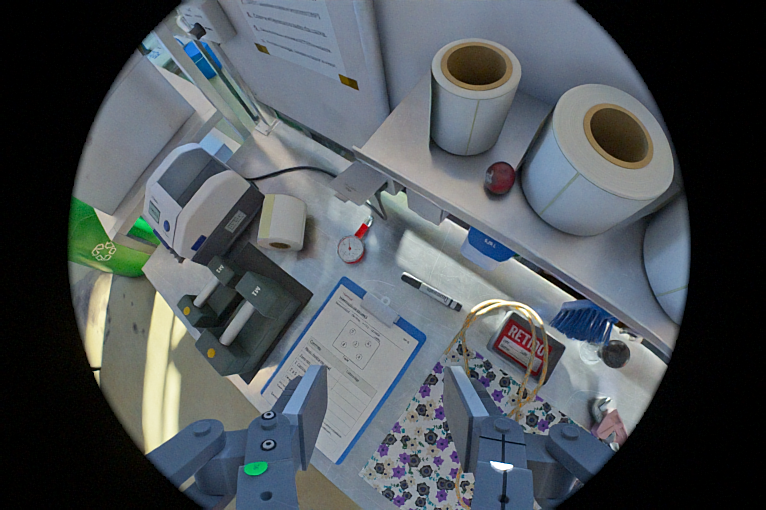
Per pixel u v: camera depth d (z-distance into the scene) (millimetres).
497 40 205
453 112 179
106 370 1558
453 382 100
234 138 1960
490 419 76
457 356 536
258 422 75
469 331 548
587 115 146
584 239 185
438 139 216
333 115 508
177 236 545
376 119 428
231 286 578
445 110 183
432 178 217
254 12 363
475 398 89
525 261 1188
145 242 745
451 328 554
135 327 1618
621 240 181
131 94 552
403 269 605
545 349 481
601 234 184
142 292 1688
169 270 696
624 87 164
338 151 1484
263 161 755
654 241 163
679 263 135
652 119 140
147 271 707
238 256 670
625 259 176
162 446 59
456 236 610
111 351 1594
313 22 316
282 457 62
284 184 720
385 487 480
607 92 150
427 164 221
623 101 146
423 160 223
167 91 629
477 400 88
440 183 214
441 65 172
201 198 536
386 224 644
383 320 567
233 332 509
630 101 146
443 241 611
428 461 485
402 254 616
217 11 392
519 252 188
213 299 609
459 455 87
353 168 445
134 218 671
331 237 654
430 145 226
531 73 210
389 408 526
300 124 804
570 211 165
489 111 171
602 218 155
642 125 139
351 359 560
